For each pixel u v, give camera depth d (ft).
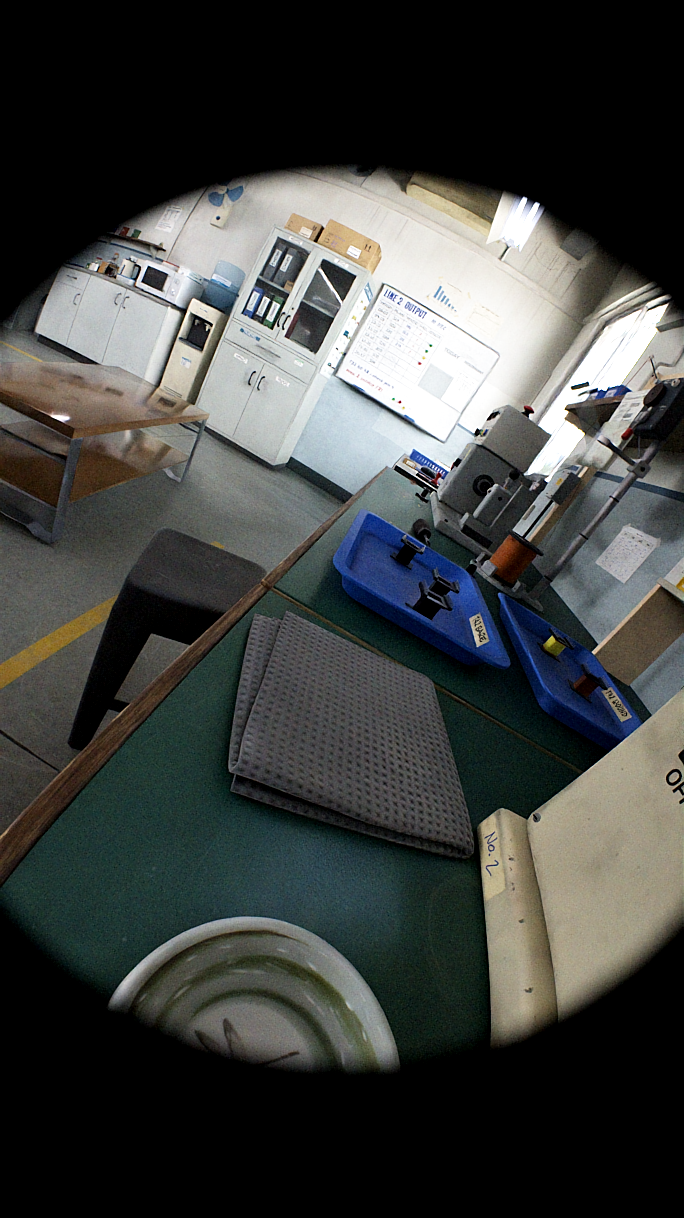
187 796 0.564
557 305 9.745
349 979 0.406
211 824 0.550
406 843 0.684
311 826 0.630
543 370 10.655
